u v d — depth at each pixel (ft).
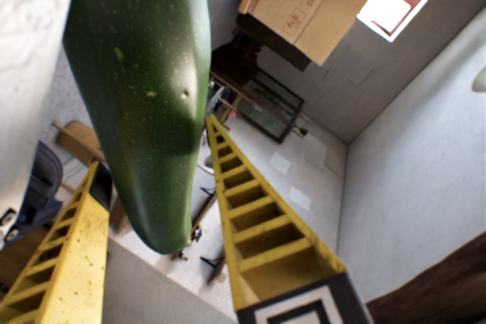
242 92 13.598
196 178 10.414
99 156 6.710
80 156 7.208
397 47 14.792
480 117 8.825
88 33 0.302
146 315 9.157
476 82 6.881
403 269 7.845
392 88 15.779
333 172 15.216
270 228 0.302
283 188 12.406
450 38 13.974
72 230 0.409
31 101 0.206
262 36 14.909
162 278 7.867
